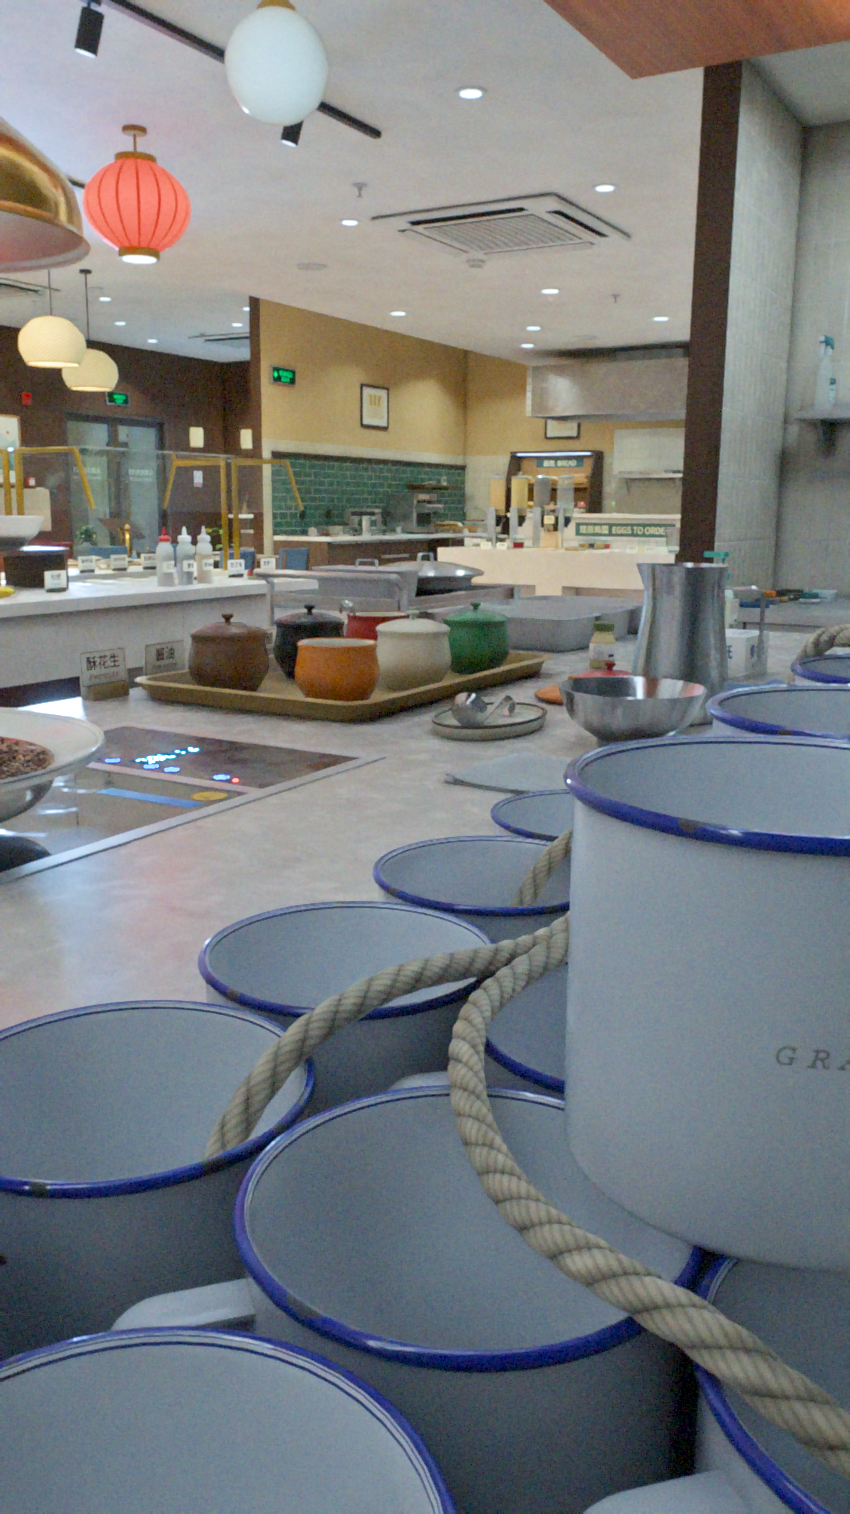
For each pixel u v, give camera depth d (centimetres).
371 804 108.7
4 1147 37.8
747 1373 22.0
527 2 317.8
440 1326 35.4
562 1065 44.6
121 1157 40.5
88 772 120.7
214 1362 23.8
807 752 33.9
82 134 434.5
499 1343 35.4
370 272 684.8
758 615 383.6
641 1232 31.5
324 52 269.6
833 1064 24.7
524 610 243.8
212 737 139.1
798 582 447.2
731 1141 25.7
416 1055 40.3
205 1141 40.4
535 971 41.2
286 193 513.7
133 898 82.1
